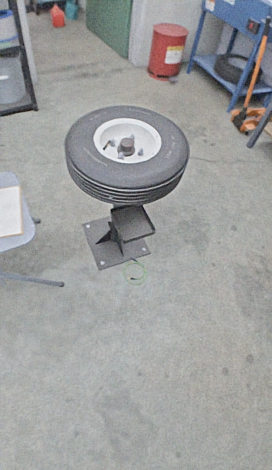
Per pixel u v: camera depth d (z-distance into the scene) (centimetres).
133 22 208.1
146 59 230.5
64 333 113.7
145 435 93.3
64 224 143.2
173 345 111.3
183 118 193.7
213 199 153.1
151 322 116.4
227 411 97.0
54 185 157.7
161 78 225.0
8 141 178.6
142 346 111.1
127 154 82.5
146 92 211.8
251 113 184.9
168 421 95.9
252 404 97.9
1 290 123.5
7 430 93.4
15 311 118.4
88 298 121.9
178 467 86.9
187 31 193.1
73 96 207.6
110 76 225.2
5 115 194.6
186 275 128.2
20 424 94.8
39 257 132.7
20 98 191.9
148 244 137.1
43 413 97.2
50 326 115.2
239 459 86.8
